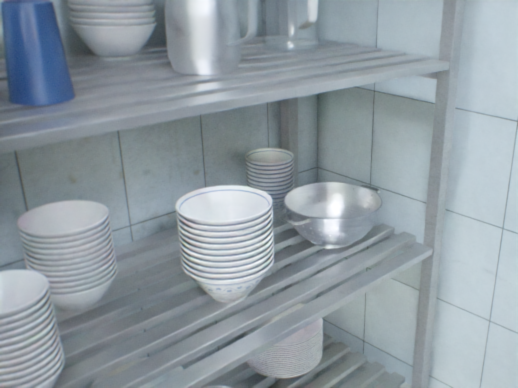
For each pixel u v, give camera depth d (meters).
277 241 1.310
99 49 0.979
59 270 0.939
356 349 1.818
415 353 1.446
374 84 1.478
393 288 1.639
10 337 0.716
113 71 0.910
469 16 1.260
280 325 1.011
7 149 0.576
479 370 1.524
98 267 0.978
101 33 0.949
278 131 1.540
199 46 0.887
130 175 1.245
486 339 1.481
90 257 0.957
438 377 1.626
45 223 1.001
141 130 1.235
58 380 0.852
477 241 1.414
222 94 0.789
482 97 1.296
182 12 0.869
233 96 0.781
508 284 1.392
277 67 1.003
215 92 0.827
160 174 1.301
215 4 0.875
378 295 1.686
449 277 1.500
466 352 1.535
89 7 0.928
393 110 1.463
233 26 0.910
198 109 0.737
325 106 1.608
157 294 1.085
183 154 1.333
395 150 1.495
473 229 1.411
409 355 1.675
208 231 0.968
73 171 1.145
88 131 0.635
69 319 0.995
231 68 0.934
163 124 1.272
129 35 0.970
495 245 1.384
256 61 1.051
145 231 1.313
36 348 0.746
